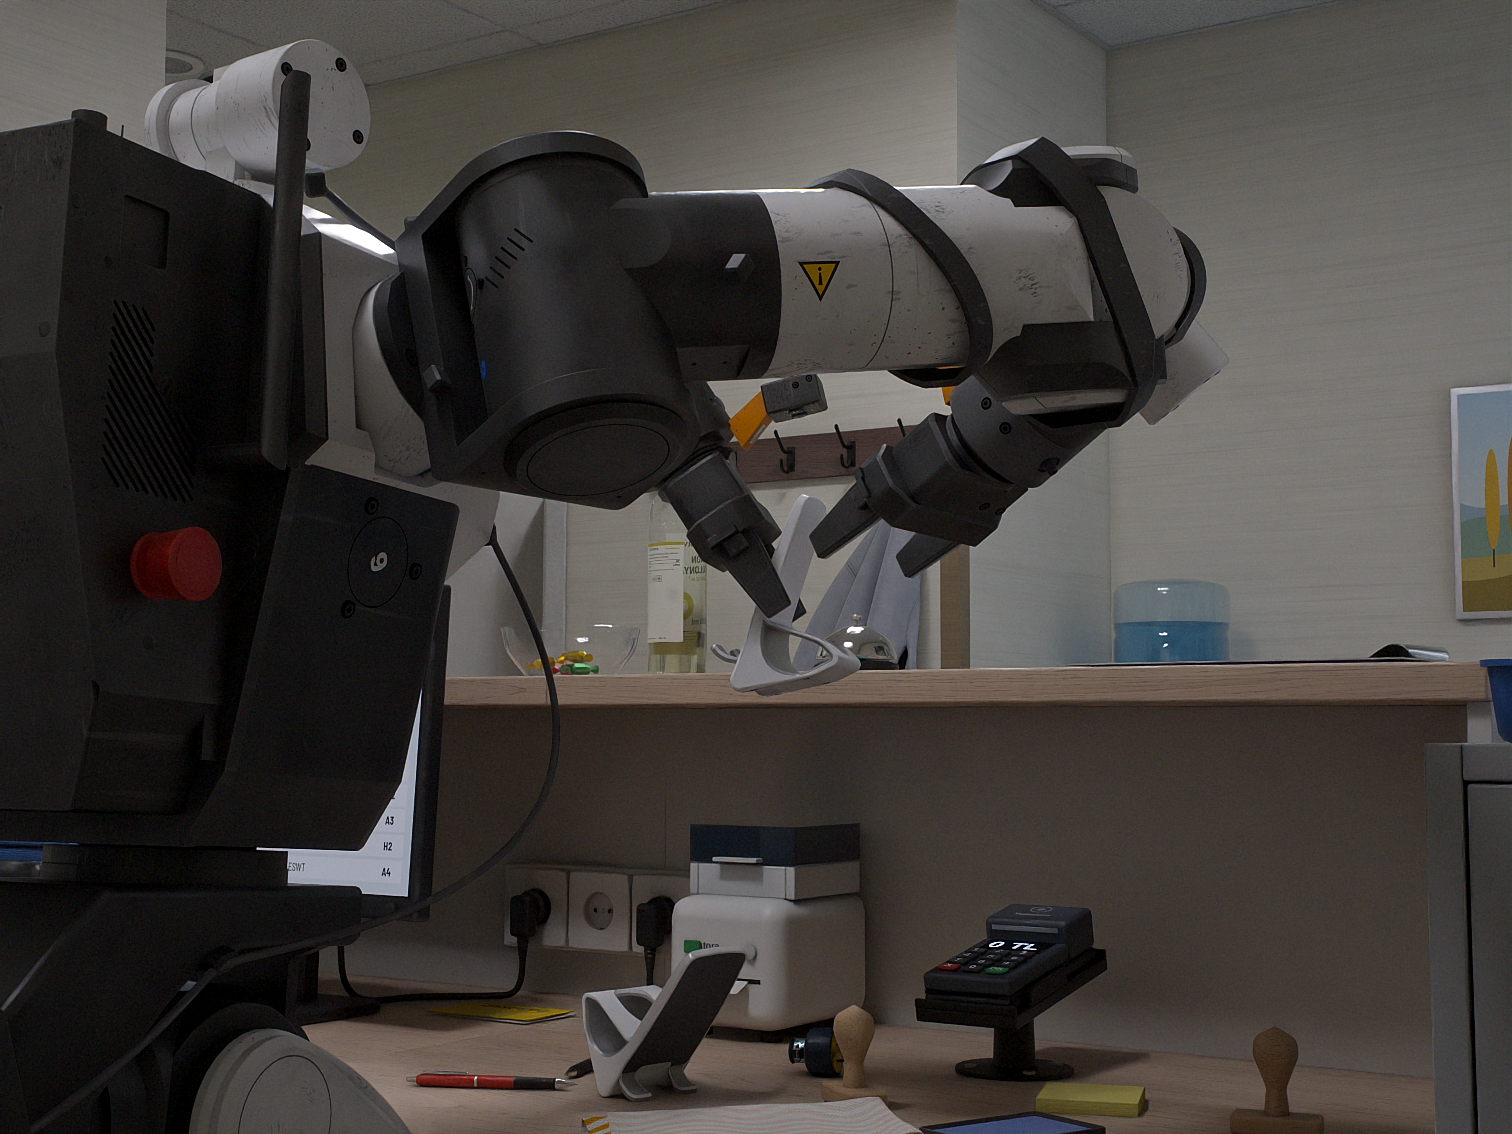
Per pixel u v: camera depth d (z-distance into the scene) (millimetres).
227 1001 984
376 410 951
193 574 868
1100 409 1084
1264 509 4872
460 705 2081
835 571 4589
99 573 855
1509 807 1188
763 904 1887
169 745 899
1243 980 1812
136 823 934
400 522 992
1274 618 4840
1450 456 4640
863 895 2034
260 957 954
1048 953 1712
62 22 3953
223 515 922
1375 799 1759
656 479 957
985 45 4630
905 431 4493
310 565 941
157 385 889
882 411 4551
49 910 898
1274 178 4919
